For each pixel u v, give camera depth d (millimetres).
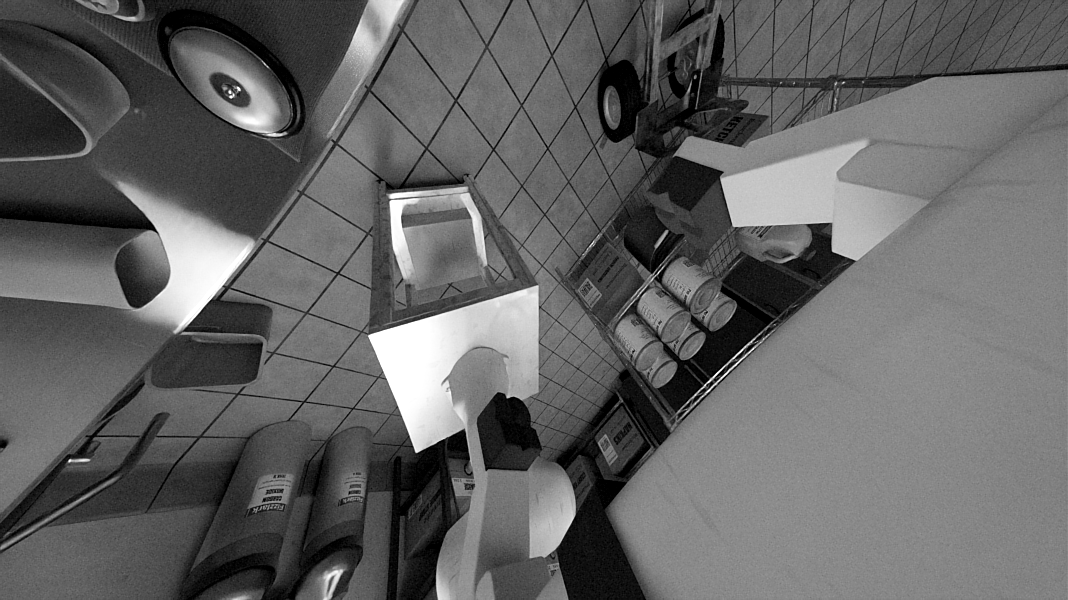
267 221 418
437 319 643
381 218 976
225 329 1117
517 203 1501
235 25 338
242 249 423
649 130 1326
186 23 327
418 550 1729
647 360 1315
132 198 374
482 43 1145
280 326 1325
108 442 1315
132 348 438
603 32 1320
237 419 1453
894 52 2277
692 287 1223
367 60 382
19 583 1163
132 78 339
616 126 1374
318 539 1396
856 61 2158
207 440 1448
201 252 412
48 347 413
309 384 1505
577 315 2178
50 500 1262
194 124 362
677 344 1419
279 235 1171
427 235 1130
